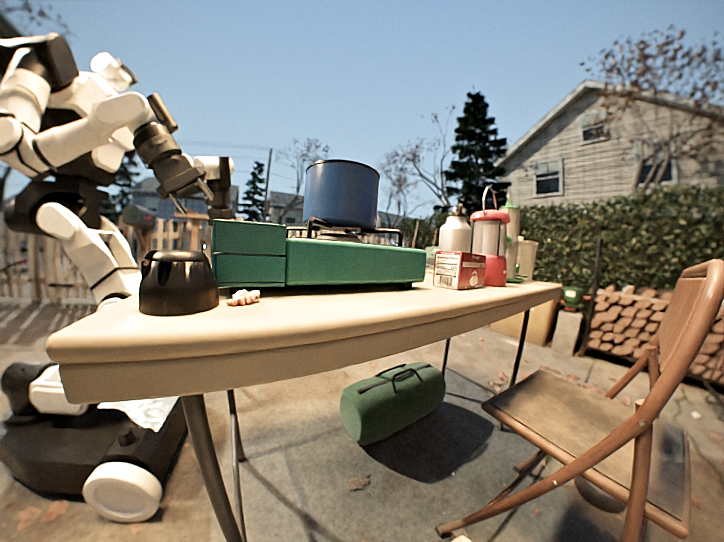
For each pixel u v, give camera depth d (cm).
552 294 61.3
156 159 35.9
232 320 15.1
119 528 27.3
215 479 18.1
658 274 122.7
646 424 14.3
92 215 43.9
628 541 11.9
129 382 10.1
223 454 60.7
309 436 76.5
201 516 38.4
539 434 30.5
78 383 8.3
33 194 31.5
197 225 214.5
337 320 18.3
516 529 38.3
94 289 42.6
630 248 141.2
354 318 19.2
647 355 32.6
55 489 25.1
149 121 33.3
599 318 134.5
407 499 51.9
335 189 34.1
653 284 124.5
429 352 165.5
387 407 73.0
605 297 131.6
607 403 34.9
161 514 35.1
